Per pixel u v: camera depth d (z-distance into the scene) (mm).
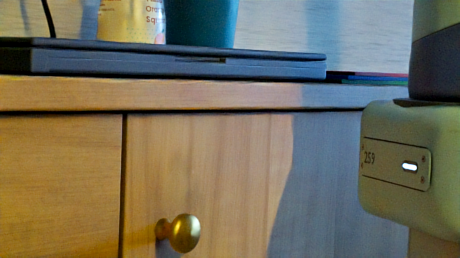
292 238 897
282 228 885
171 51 805
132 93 726
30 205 680
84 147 712
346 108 927
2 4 1152
